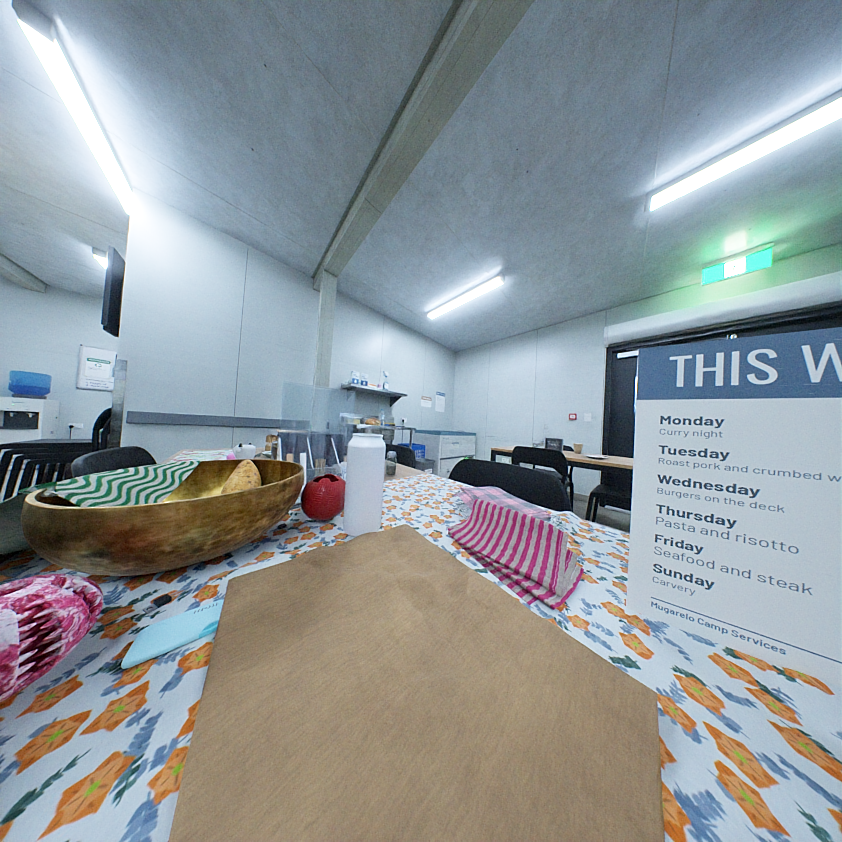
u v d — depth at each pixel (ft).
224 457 2.788
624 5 2.500
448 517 1.368
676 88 3.079
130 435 5.004
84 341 9.868
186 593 0.650
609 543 1.144
